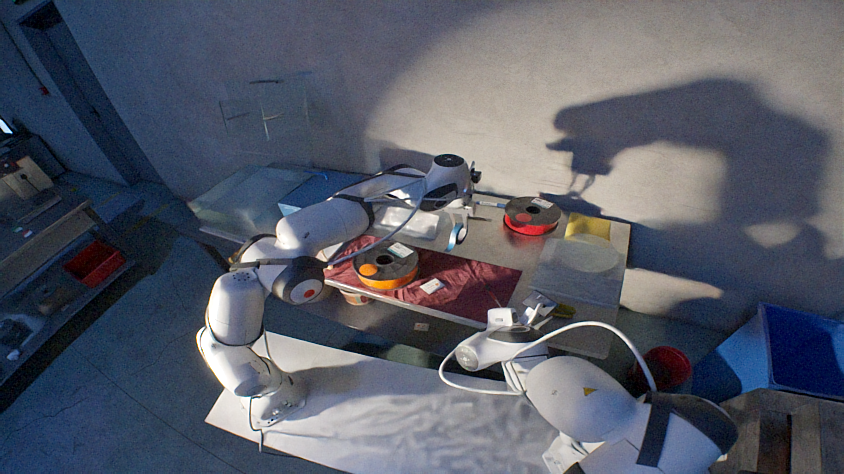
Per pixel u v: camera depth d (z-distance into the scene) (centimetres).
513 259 118.9
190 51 137.9
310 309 166.2
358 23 104.5
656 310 169.2
